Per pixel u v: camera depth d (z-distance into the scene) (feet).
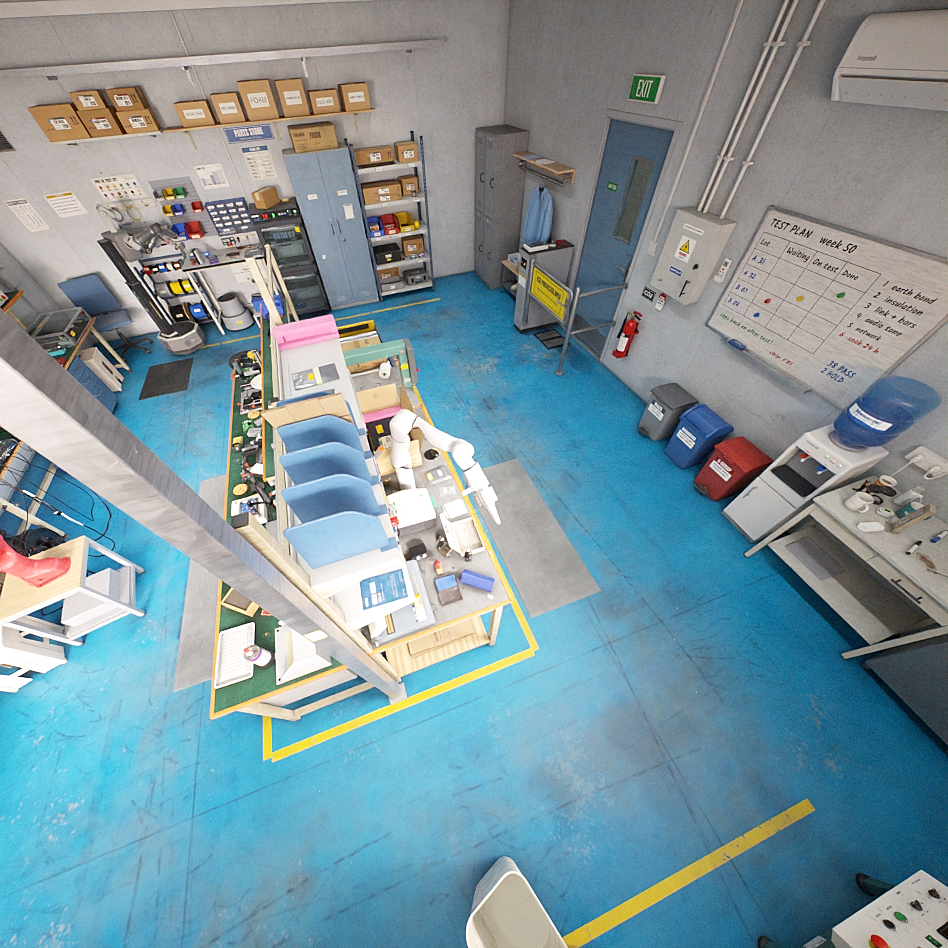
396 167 14.552
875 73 5.404
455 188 17.051
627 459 11.012
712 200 8.663
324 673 5.326
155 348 16.380
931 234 5.741
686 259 9.216
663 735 6.724
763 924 5.279
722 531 9.335
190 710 7.308
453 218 17.965
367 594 4.333
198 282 16.231
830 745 6.529
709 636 7.765
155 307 14.478
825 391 7.605
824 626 7.793
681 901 5.450
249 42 12.040
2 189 12.614
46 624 8.095
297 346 5.798
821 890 5.459
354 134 14.533
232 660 5.484
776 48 6.729
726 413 9.893
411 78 13.899
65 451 1.331
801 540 8.290
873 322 6.621
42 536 9.126
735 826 5.929
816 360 7.598
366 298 18.014
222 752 6.848
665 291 10.064
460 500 6.912
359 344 9.966
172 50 11.661
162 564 9.428
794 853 5.711
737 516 9.179
